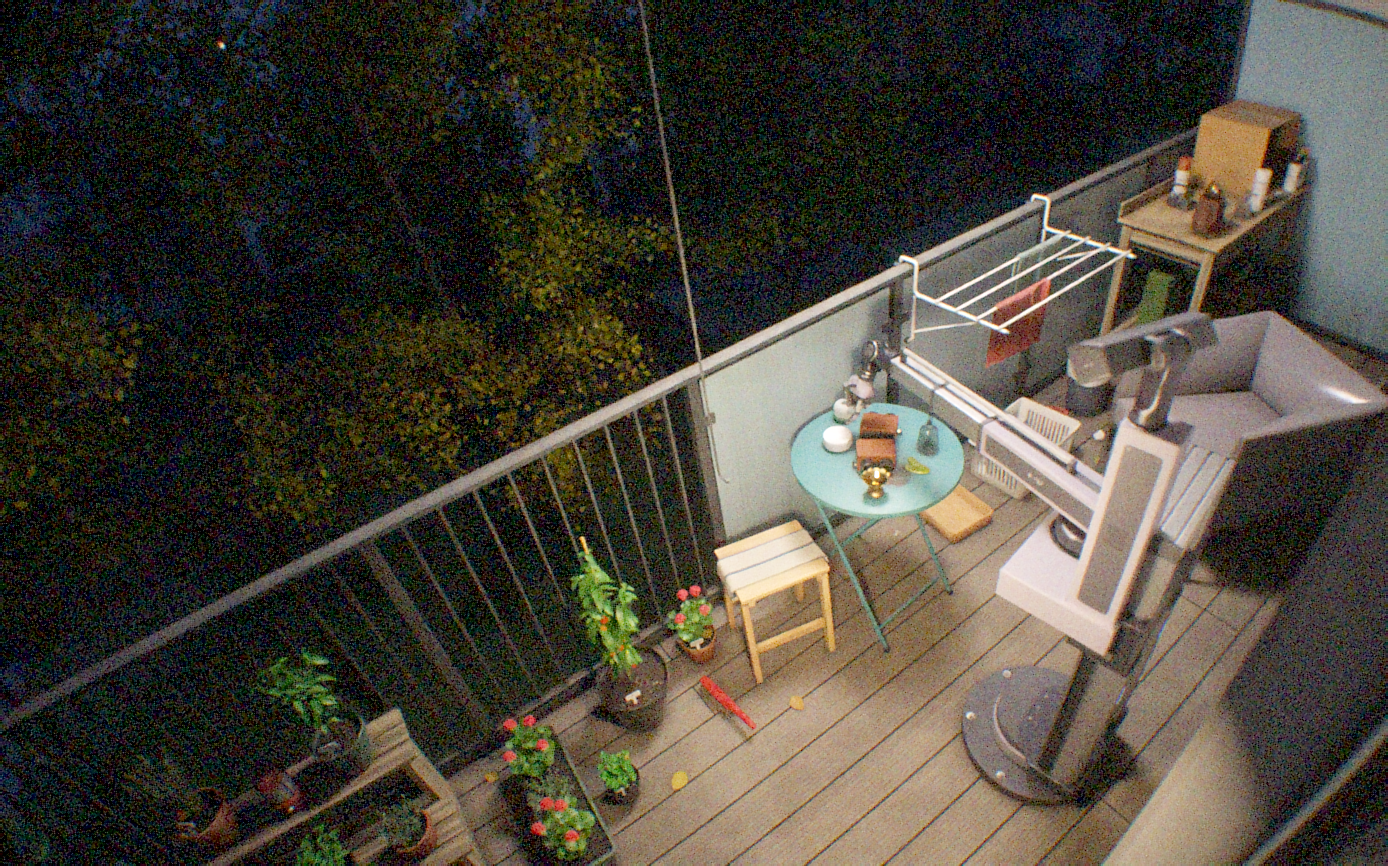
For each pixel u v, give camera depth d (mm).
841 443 2309
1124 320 3539
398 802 2148
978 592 2657
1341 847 573
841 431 2356
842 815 2083
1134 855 1250
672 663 2594
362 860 1861
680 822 2131
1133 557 1308
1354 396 2211
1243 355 2574
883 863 1955
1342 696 758
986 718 2212
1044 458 1648
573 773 2173
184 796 1565
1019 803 2027
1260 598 2427
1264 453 2135
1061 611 1518
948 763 2161
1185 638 2360
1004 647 2456
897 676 2429
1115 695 1600
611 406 2023
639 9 1192
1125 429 1189
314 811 1747
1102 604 1426
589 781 2273
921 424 2396
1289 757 860
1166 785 1098
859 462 2231
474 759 2375
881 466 2192
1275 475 2207
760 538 2428
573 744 2386
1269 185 3257
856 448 2282
